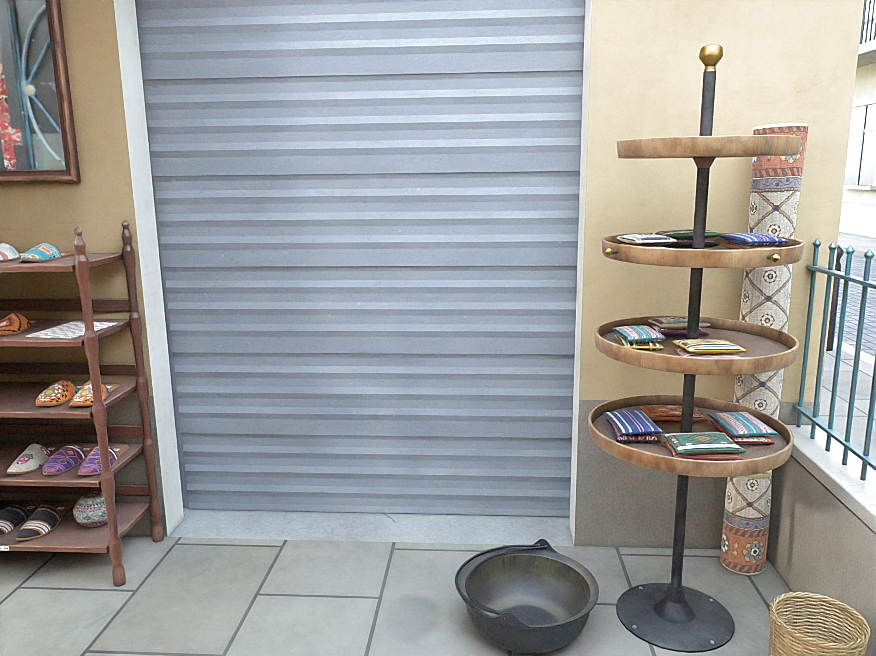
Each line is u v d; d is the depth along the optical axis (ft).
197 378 9.040
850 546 6.256
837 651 5.397
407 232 8.409
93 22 7.510
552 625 6.192
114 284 8.110
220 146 8.300
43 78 7.640
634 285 7.722
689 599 7.283
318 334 8.771
